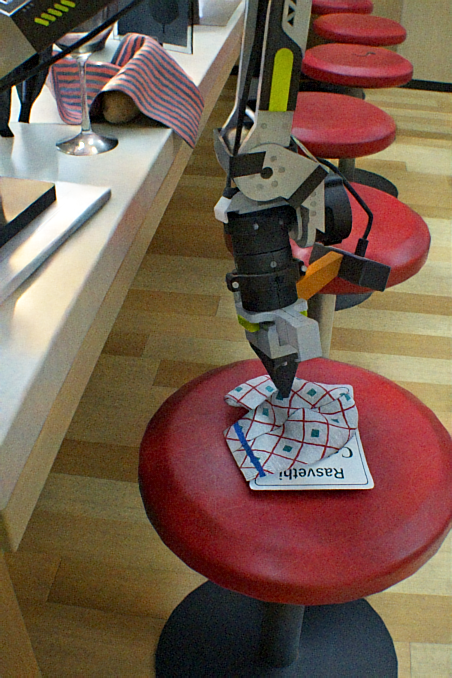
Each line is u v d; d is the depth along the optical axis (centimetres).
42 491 133.7
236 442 78.9
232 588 69.8
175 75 88.9
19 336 50.3
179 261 204.9
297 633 99.4
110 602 114.6
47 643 107.5
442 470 77.5
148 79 85.2
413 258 118.6
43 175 73.2
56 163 75.9
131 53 89.7
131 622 111.7
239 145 65.5
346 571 67.7
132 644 108.4
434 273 204.1
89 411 152.7
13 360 48.1
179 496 73.7
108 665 105.1
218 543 69.7
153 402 155.8
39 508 130.3
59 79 91.2
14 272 55.3
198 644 107.4
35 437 47.8
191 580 118.9
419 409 85.5
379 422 83.3
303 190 67.4
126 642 108.6
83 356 57.8
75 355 55.6
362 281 70.5
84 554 122.3
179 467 76.7
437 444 80.6
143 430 148.6
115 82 81.7
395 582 70.5
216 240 215.6
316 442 75.5
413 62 346.2
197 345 172.9
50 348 49.7
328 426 75.7
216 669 103.6
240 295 81.3
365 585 68.4
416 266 120.0
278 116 63.3
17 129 84.6
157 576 119.3
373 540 69.4
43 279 56.6
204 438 80.5
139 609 113.8
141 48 85.8
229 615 111.7
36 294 54.8
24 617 111.1
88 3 52.8
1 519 43.4
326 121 167.6
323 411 78.3
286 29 58.6
